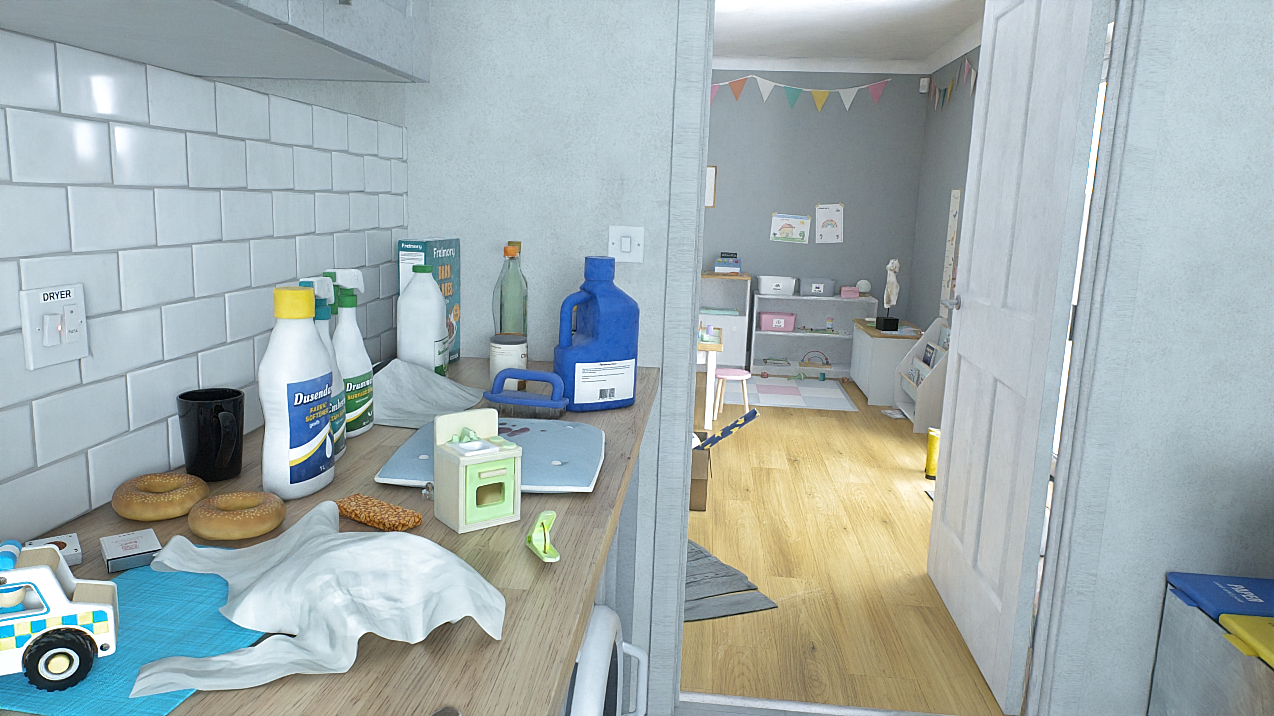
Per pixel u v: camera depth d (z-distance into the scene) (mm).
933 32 5410
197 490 1041
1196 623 1889
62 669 666
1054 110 2153
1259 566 2008
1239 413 1953
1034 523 2167
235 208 1309
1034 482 2150
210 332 1261
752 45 6077
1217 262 1903
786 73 6592
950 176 5782
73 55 969
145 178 1100
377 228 1870
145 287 1111
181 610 802
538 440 1265
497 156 2010
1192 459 1980
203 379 1250
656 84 1949
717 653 2527
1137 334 1944
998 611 2346
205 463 1138
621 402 1638
